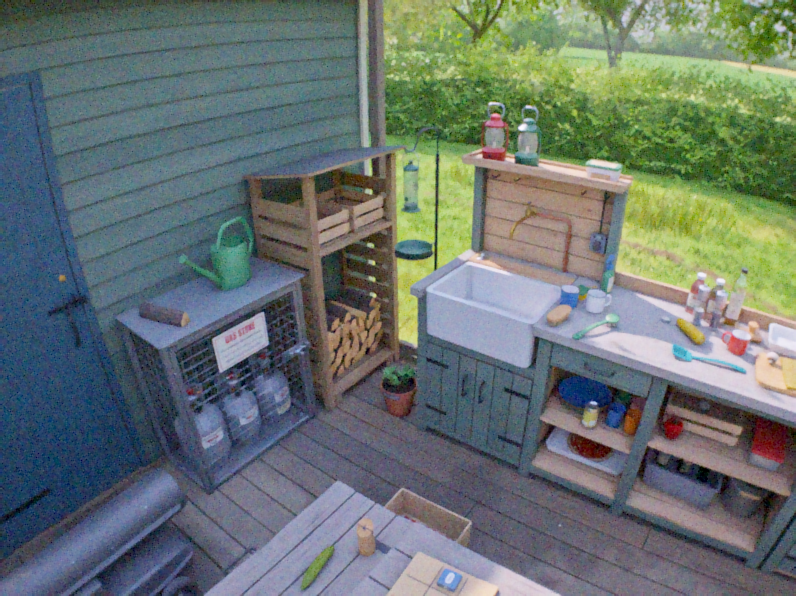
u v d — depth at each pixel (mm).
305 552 1621
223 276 2315
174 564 1787
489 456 2637
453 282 2540
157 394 2478
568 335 1998
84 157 1841
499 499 2376
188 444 2213
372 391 3136
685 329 1977
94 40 1700
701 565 1943
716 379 1710
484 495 2401
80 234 1922
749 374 1727
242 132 2471
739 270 5530
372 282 3282
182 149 2218
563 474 2350
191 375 2585
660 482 2191
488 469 2555
